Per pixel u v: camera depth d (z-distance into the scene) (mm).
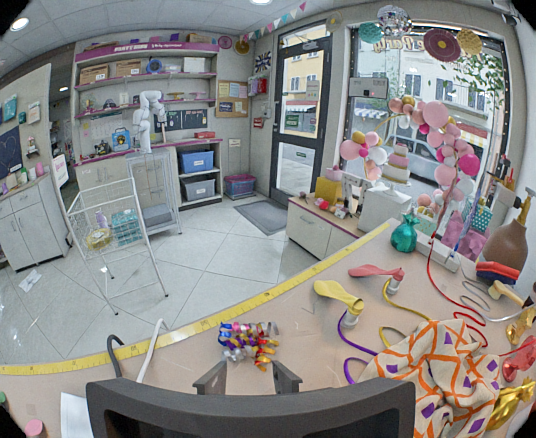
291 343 209
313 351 198
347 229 1340
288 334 220
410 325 217
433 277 302
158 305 1175
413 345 168
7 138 593
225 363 111
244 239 1984
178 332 206
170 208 2189
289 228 1898
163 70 1783
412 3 594
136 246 1725
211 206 2630
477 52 359
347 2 977
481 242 619
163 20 1258
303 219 1648
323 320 239
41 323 667
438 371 128
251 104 2743
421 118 963
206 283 1422
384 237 433
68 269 1245
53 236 1201
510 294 181
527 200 245
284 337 216
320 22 1353
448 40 537
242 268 1606
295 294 280
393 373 156
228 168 2924
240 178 3075
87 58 985
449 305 235
